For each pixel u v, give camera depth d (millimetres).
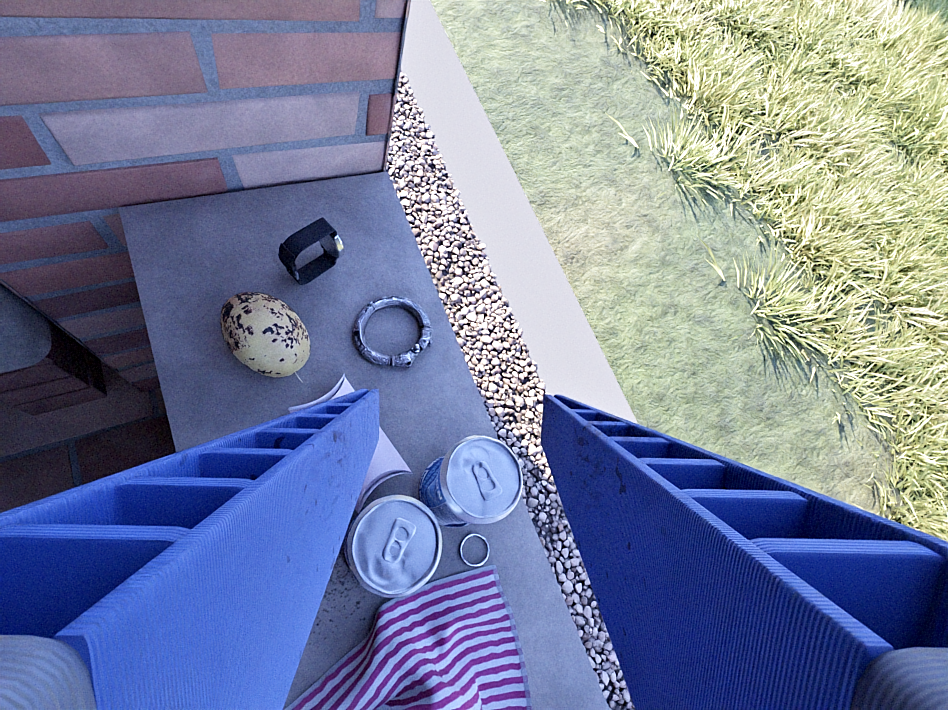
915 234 1720
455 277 1229
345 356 494
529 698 420
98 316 657
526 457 1101
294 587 53
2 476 825
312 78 448
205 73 407
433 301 545
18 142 398
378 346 508
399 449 475
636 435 75
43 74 357
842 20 2149
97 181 460
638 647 51
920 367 1389
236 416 446
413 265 555
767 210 1579
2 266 516
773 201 1571
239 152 496
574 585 1026
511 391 1147
